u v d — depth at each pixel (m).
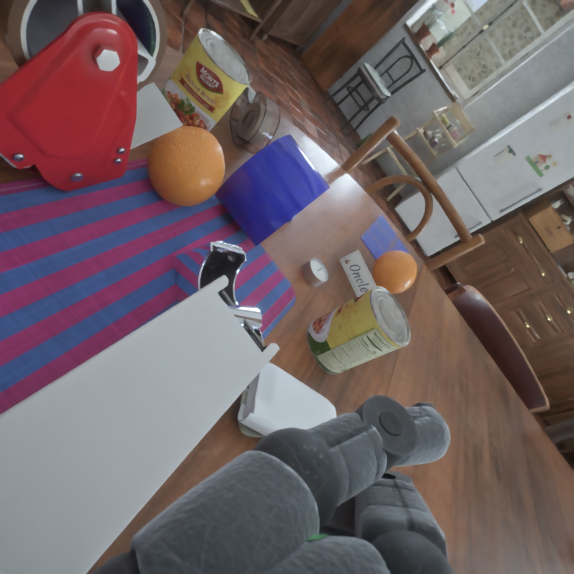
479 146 3.506
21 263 0.262
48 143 0.254
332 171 0.800
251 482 0.070
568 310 3.470
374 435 0.093
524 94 3.401
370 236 0.774
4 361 0.229
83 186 0.316
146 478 0.193
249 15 2.787
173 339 0.243
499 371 0.991
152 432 0.206
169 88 0.444
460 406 0.699
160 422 0.212
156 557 0.058
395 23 3.516
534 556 0.622
